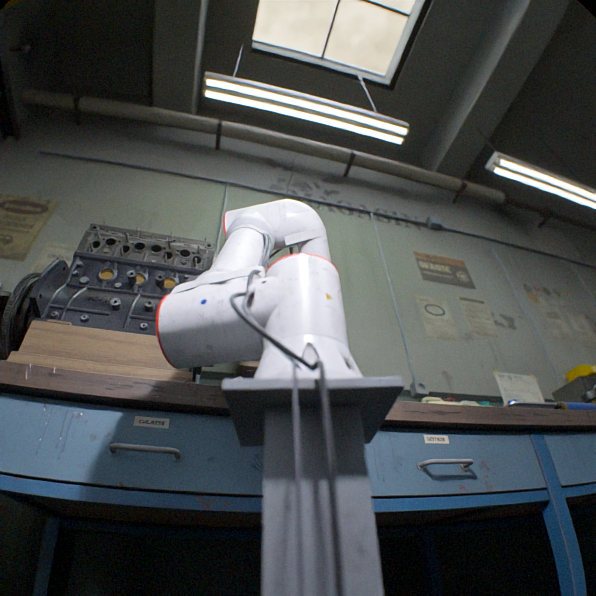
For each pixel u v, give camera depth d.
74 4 2.189
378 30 2.772
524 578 1.216
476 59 2.533
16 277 1.479
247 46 2.539
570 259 2.884
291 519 0.304
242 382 0.344
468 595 1.145
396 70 2.810
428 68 2.677
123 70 2.614
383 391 0.351
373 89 2.814
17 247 1.571
